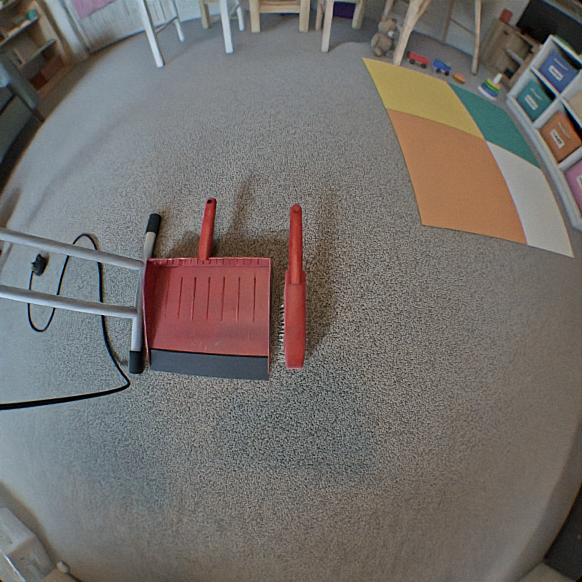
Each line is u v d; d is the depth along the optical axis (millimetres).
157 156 502
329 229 458
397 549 294
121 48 805
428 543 291
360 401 387
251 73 598
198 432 367
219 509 328
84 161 511
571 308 435
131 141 521
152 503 318
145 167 494
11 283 416
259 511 330
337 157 503
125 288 423
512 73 695
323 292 430
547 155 563
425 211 471
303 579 273
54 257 437
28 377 359
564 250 480
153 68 646
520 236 474
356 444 368
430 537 297
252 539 309
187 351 396
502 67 744
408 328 418
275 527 320
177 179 483
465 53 900
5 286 196
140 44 780
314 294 429
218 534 309
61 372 374
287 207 467
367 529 317
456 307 428
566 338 412
